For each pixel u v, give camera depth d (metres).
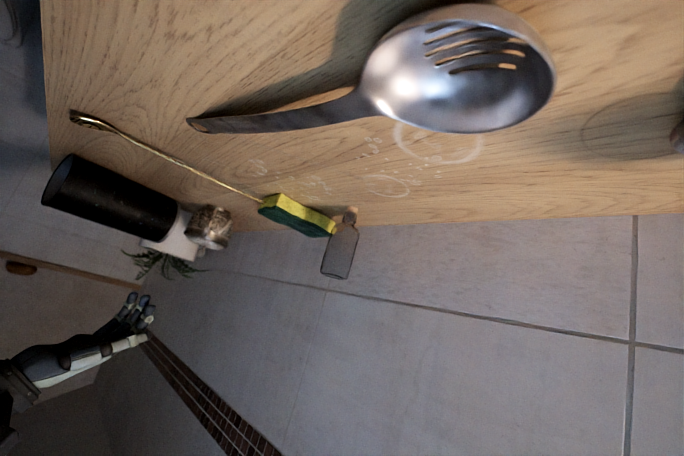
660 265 0.265
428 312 0.401
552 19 0.147
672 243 0.265
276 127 0.256
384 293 0.461
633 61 0.155
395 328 0.425
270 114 0.238
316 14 0.177
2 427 0.289
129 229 0.634
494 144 0.246
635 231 0.287
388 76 0.190
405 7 0.160
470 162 0.278
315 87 0.236
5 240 1.173
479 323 0.352
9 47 1.187
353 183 0.384
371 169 0.338
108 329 0.444
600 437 0.251
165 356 0.948
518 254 0.351
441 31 0.165
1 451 0.279
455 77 0.188
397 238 0.483
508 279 0.349
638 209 0.279
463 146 0.259
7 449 0.285
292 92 0.248
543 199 0.306
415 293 0.425
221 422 0.619
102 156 0.540
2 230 1.168
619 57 0.155
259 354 0.617
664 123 0.185
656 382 0.241
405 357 0.399
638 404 0.244
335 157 0.333
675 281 0.255
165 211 0.666
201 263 1.023
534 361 0.303
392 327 0.429
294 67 0.221
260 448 0.517
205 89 0.274
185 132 0.366
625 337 0.264
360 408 0.416
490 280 0.362
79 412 1.236
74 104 0.368
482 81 0.182
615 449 0.243
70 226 1.303
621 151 0.217
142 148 0.453
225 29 0.204
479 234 0.393
